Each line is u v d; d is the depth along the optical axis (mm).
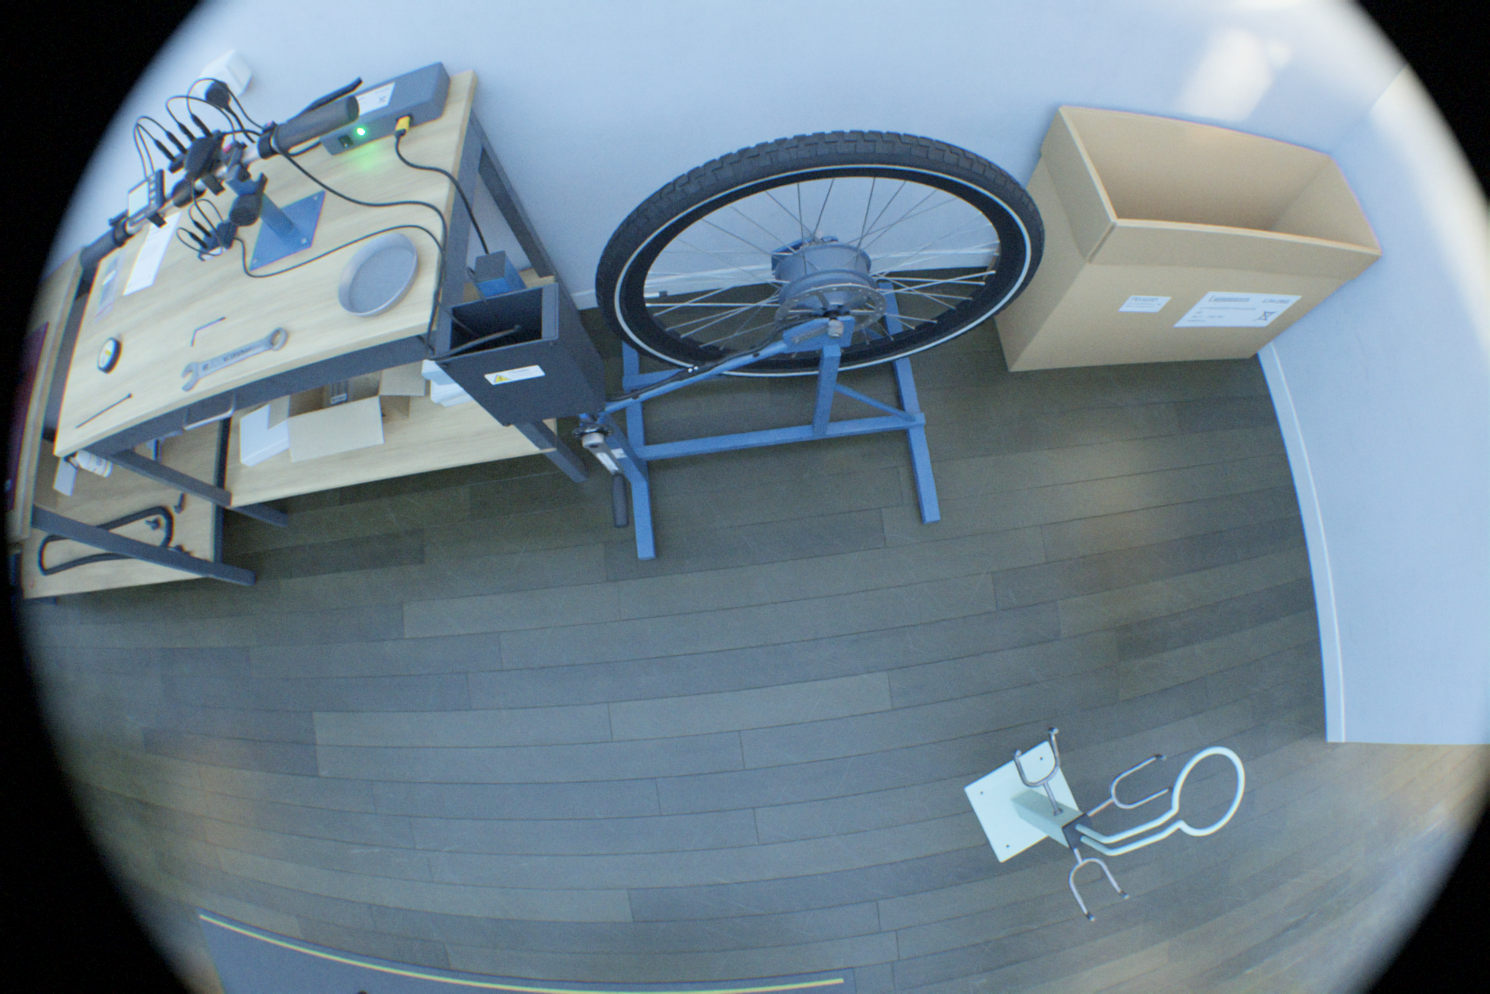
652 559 1442
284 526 1460
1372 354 1098
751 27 828
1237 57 817
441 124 764
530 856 1300
